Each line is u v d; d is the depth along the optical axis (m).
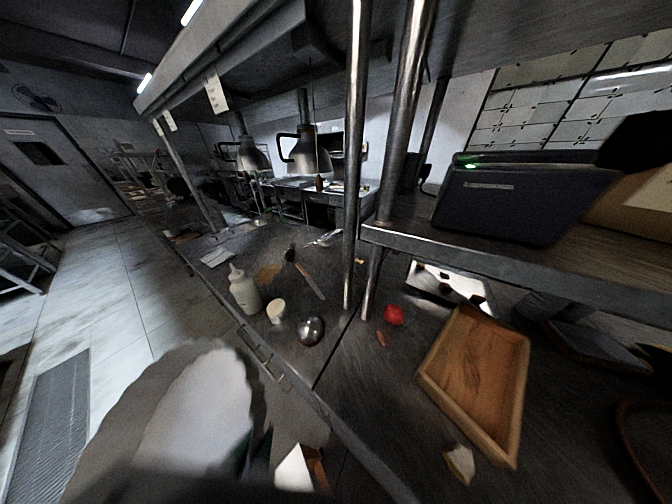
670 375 0.333
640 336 0.412
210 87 0.334
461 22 0.241
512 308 0.495
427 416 0.300
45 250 2.161
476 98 1.393
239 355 0.134
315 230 1.046
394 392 0.332
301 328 0.418
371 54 0.289
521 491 0.232
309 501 0.067
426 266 0.684
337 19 0.227
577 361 0.369
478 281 0.597
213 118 0.775
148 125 3.774
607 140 0.231
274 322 0.468
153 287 1.727
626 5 0.221
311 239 0.938
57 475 0.709
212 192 4.687
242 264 0.742
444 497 0.230
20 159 2.763
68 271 2.030
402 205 0.374
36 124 2.790
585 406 0.305
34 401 0.930
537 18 0.238
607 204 0.235
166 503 0.061
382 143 1.995
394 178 0.229
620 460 0.252
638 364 0.326
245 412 0.130
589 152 0.170
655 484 0.231
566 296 0.170
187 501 0.062
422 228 0.260
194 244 0.928
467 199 0.212
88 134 3.180
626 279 0.149
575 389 0.327
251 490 0.068
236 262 0.757
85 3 1.632
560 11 0.227
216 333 1.253
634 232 0.217
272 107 0.632
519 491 0.232
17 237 2.603
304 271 0.666
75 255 2.375
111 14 1.764
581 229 0.241
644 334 0.416
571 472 0.244
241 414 0.130
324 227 2.563
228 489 0.067
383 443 0.274
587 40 0.293
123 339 1.235
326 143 2.426
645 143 0.205
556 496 0.228
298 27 0.233
